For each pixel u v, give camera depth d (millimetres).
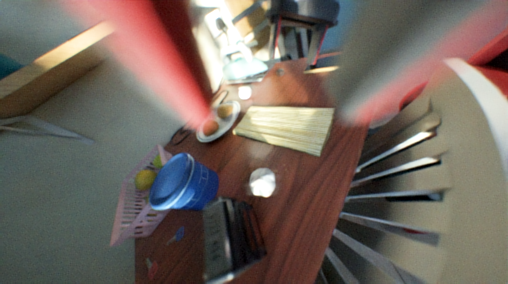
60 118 337
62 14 294
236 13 606
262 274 149
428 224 109
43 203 351
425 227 110
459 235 84
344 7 1057
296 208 177
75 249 430
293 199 186
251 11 663
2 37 249
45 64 217
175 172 220
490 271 62
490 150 84
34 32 274
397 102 865
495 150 81
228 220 129
